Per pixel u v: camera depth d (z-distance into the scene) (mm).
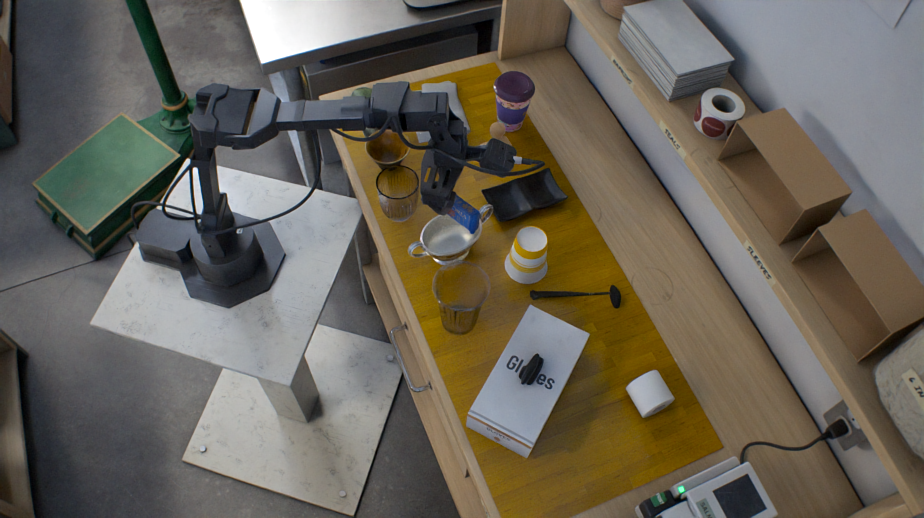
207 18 2997
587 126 1495
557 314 1253
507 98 1380
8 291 2250
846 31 847
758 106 1069
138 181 2364
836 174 884
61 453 1969
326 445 2010
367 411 2068
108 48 2892
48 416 2027
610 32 1139
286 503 1929
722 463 1041
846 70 871
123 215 2353
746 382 1193
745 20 1029
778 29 968
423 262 1302
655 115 1054
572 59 1606
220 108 1002
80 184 2353
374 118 995
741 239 943
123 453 1981
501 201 1372
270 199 1451
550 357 1141
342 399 2085
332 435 2026
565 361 1138
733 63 1092
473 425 1118
